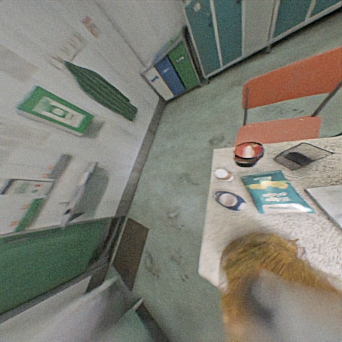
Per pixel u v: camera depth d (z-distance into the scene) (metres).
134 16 1.463
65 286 1.211
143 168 2.096
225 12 1.139
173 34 1.584
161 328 0.943
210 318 0.795
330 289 0.134
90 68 1.351
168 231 1.265
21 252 0.994
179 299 0.949
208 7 1.123
